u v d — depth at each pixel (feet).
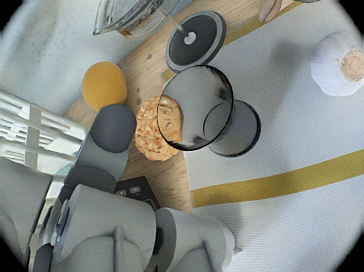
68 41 0.954
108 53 1.108
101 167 0.318
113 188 0.330
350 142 0.425
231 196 0.593
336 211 0.416
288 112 0.533
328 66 0.375
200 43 0.742
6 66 0.973
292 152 0.509
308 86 0.509
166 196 0.754
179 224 0.185
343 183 0.419
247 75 0.632
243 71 0.643
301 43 0.536
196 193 0.669
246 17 0.673
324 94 0.480
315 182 0.461
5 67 0.977
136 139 0.819
